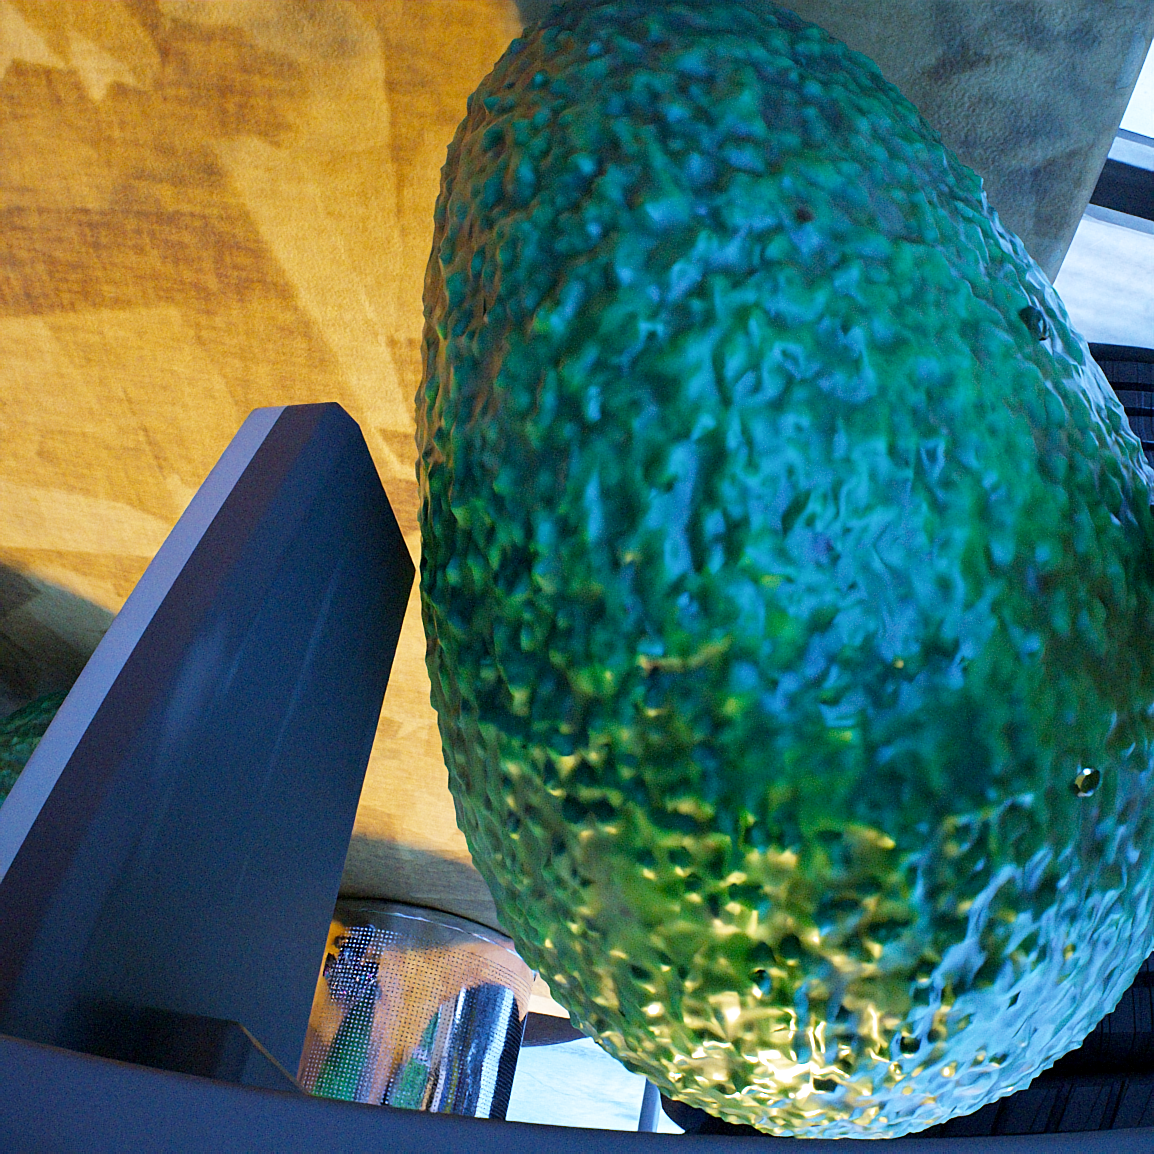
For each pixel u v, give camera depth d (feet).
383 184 0.447
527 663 0.292
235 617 0.265
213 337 0.530
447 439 0.309
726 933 0.280
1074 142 0.377
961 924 0.270
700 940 0.284
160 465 0.614
